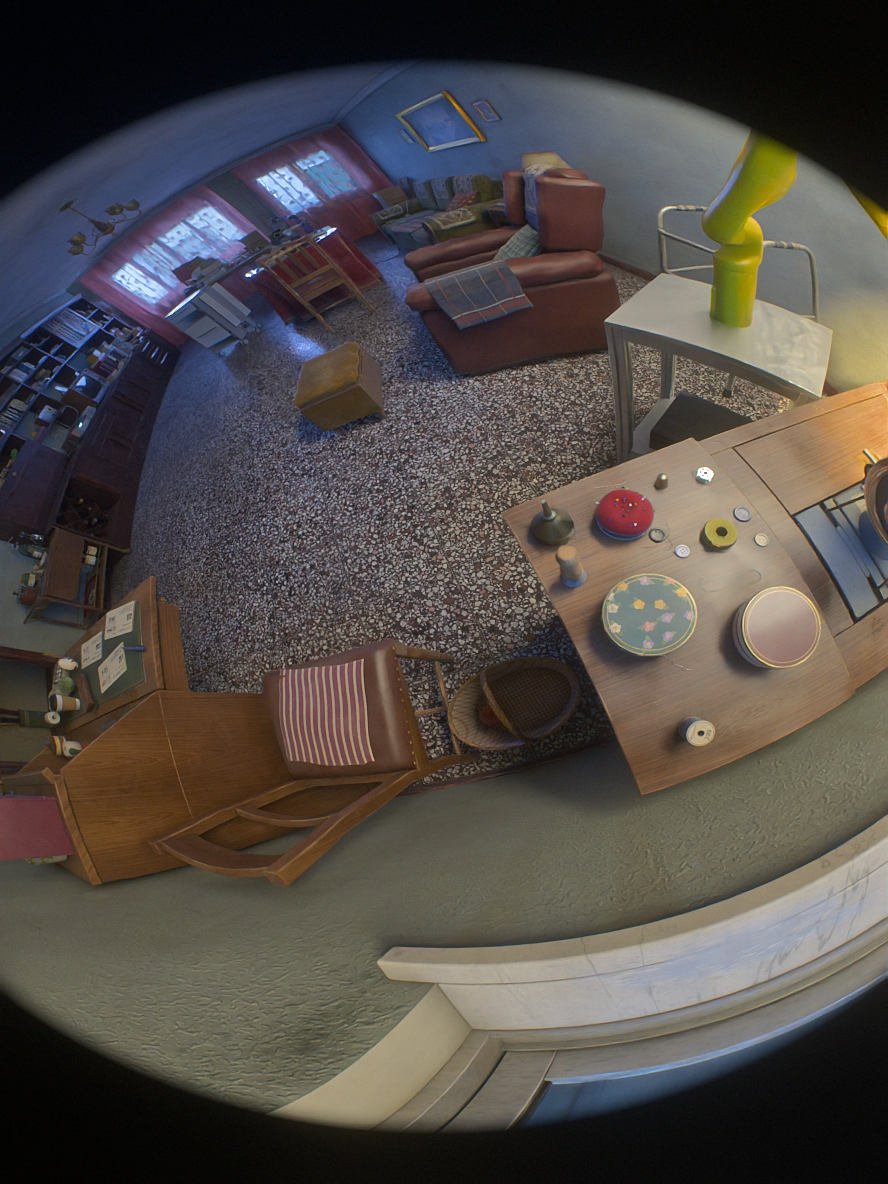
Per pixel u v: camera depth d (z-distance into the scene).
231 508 2.016
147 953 0.154
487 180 1.155
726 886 0.162
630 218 0.967
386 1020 0.099
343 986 0.147
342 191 2.343
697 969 0.090
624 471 0.463
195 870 0.507
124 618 0.881
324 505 1.719
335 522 1.663
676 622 0.357
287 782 0.870
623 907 0.198
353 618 1.494
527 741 0.888
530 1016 0.109
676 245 0.945
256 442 2.128
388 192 2.169
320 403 1.540
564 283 0.993
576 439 1.340
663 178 0.474
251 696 0.999
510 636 1.251
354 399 1.546
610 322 0.593
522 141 0.634
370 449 1.714
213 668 1.741
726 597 0.378
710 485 0.413
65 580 1.813
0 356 1.300
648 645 0.363
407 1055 0.065
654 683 0.388
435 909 0.292
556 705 1.129
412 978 0.152
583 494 0.477
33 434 1.981
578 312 1.138
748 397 1.092
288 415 2.084
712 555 0.395
